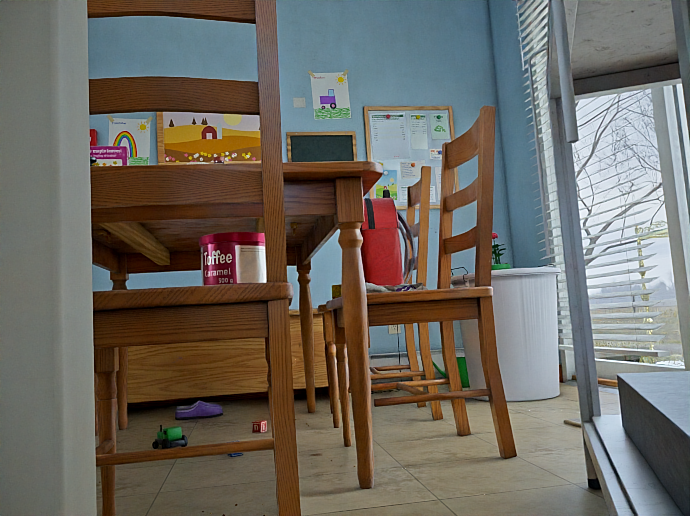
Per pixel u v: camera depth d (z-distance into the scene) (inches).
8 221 8.84
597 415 49.63
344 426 72.51
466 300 63.04
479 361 102.34
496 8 142.20
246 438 81.76
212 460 69.45
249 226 80.53
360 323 54.99
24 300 8.75
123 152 78.87
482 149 64.95
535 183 127.20
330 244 133.21
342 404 72.70
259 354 113.79
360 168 54.32
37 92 9.12
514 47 133.93
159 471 65.67
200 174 35.95
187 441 78.06
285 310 36.67
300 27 137.99
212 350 112.49
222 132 131.90
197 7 35.68
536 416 84.26
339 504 49.73
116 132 128.51
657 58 49.13
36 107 9.09
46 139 9.06
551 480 52.70
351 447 71.65
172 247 95.92
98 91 35.05
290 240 96.61
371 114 137.88
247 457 69.85
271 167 36.71
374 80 139.40
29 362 8.66
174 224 75.39
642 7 40.44
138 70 130.84
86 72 10.96
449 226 77.11
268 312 36.49
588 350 50.25
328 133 135.55
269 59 36.66
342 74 138.27
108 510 46.38
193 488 57.71
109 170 50.74
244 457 69.95
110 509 46.45
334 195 56.68
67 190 9.43
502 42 139.84
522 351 98.91
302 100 136.01
